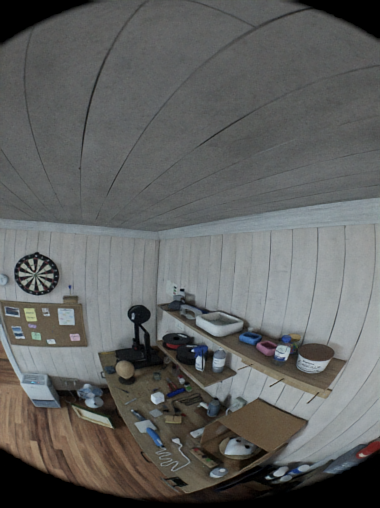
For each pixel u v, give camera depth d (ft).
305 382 1.124
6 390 2.258
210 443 1.440
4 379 2.795
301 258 2.142
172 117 0.674
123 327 5.306
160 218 3.443
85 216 3.326
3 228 3.417
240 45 0.220
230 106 0.574
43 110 0.453
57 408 2.754
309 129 0.630
